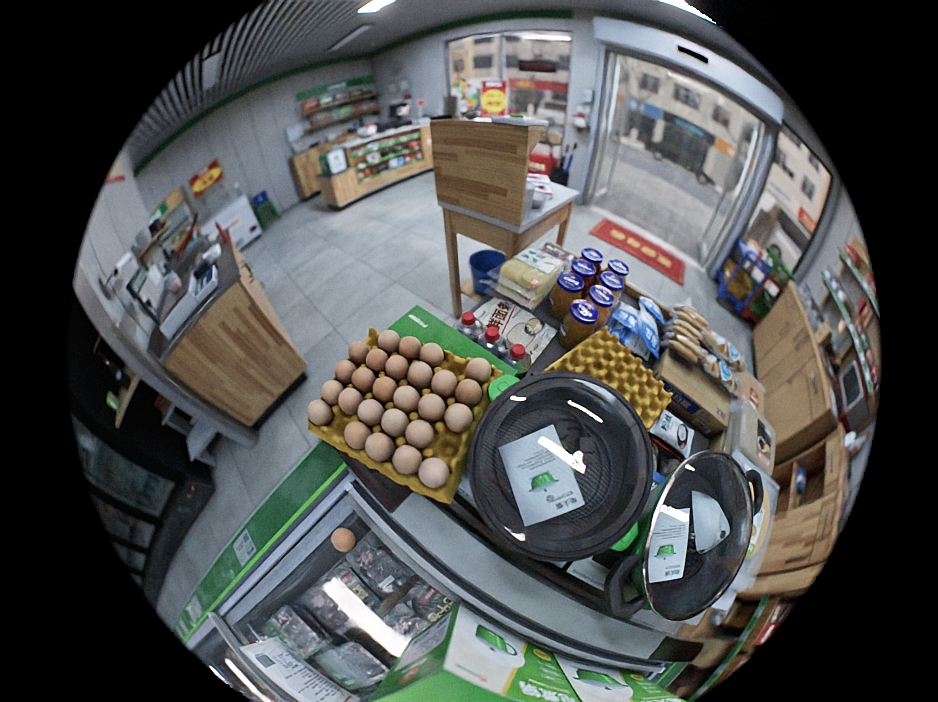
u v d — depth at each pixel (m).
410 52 1.929
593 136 1.935
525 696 0.073
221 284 0.714
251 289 0.983
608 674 0.121
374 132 2.576
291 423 1.250
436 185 0.940
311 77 1.777
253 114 1.552
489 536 0.556
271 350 1.092
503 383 0.419
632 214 2.782
